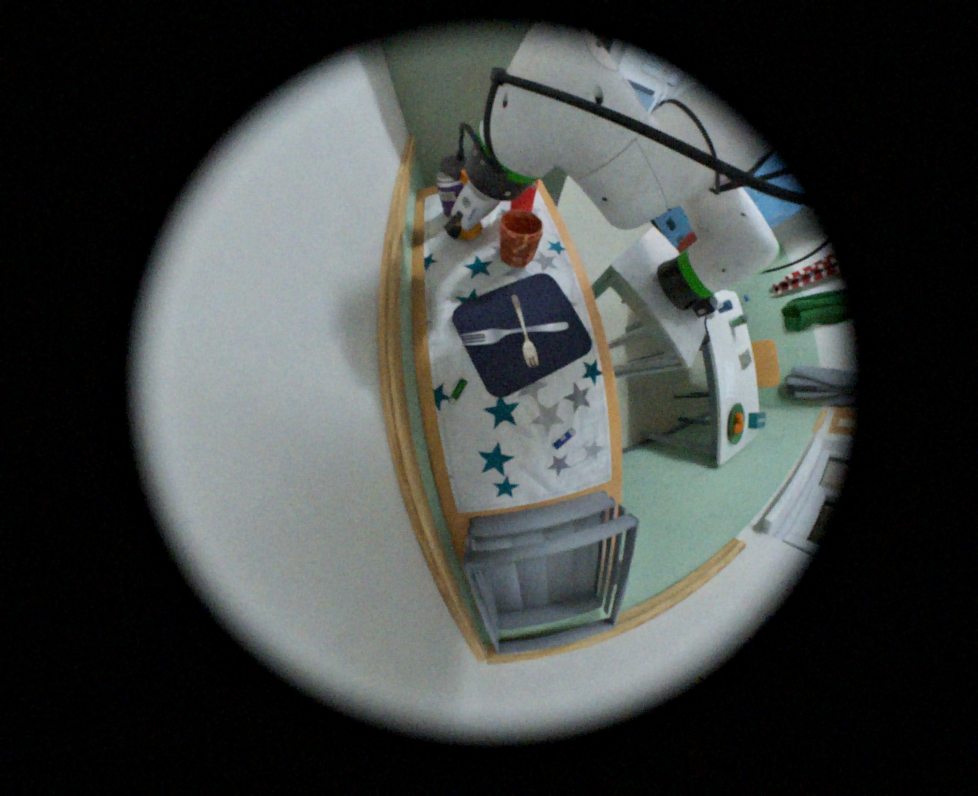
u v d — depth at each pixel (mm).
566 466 309
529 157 107
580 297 330
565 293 330
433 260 335
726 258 152
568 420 315
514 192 171
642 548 389
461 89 153
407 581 132
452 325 325
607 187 108
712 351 581
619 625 178
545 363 315
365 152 122
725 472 494
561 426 314
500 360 315
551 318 320
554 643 168
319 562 61
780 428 449
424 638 99
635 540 184
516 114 65
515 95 50
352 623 52
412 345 324
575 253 339
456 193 265
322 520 79
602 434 313
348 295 148
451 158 167
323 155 67
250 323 53
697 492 496
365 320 180
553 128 69
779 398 643
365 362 177
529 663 151
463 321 319
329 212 101
